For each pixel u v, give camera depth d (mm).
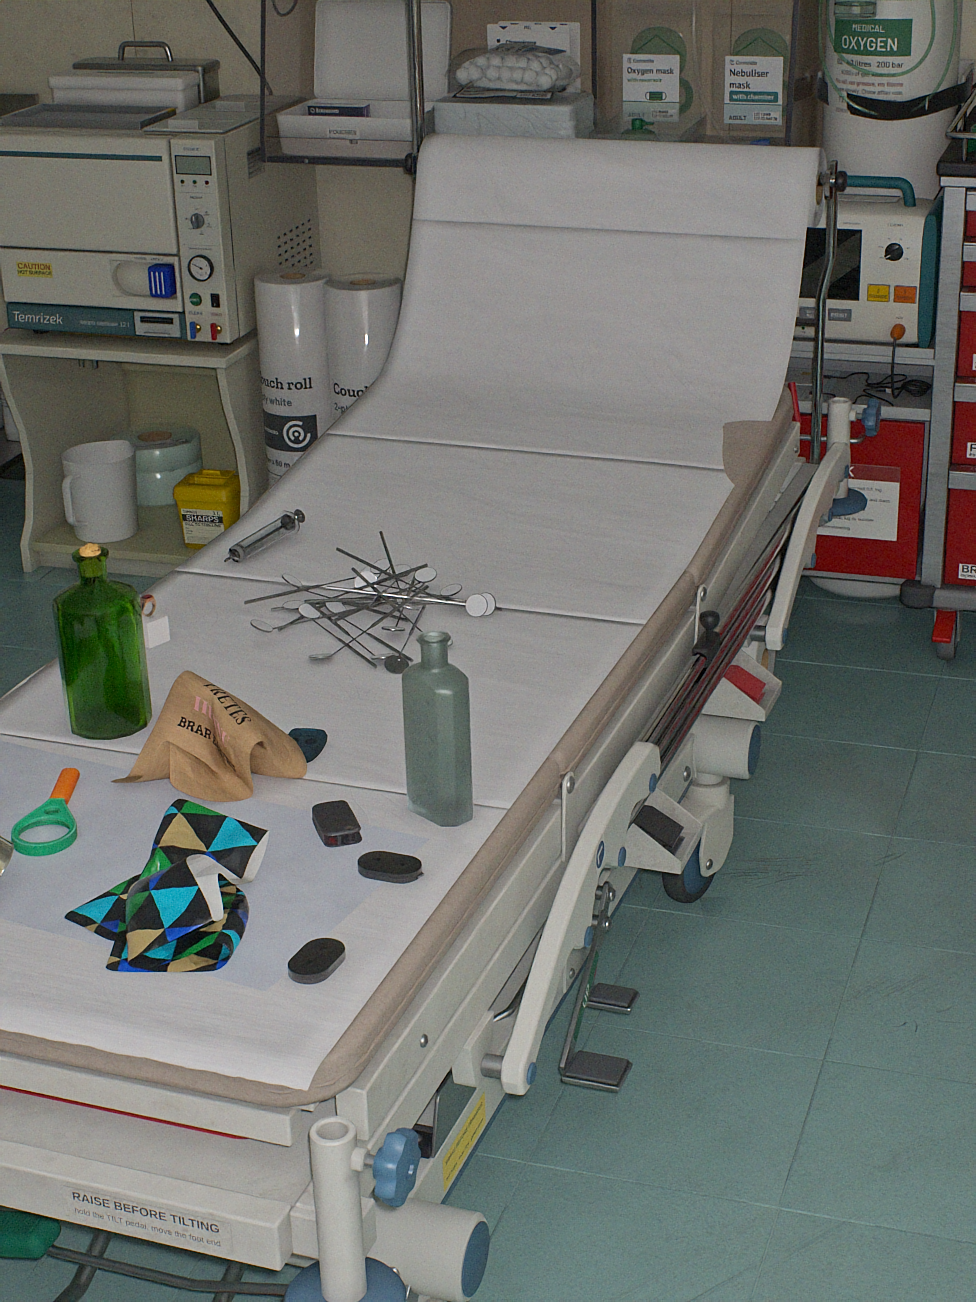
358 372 3824
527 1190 2377
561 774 2090
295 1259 1961
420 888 1842
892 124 3550
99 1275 2265
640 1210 2340
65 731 2153
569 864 2014
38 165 3811
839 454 3034
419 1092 1782
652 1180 2387
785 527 2863
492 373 3055
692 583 2506
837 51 3562
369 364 3818
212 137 3713
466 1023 1880
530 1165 2418
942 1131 2453
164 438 4408
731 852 3073
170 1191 1640
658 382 2978
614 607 2412
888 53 3504
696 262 3006
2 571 4193
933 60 3518
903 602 3554
